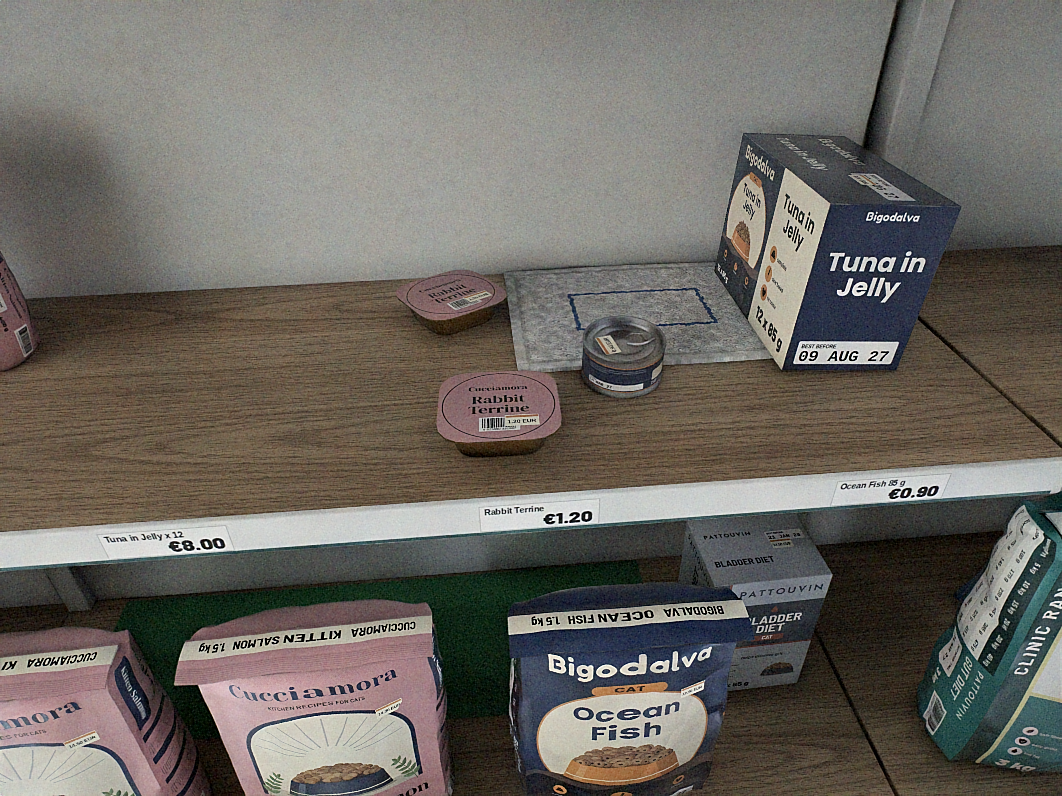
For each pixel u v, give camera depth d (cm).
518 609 62.5
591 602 63.0
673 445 51.7
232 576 99.0
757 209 63.0
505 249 74.9
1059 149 73.9
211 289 74.4
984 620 69.3
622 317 59.3
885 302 55.4
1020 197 76.6
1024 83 69.7
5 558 46.2
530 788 71.9
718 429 53.2
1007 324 65.4
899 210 51.1
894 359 58.6
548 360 60.8
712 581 75.3
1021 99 70.6
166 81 63.2
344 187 69.8
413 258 74.6
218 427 54.4
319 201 70.4
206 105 64.6
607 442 52.1
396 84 64.9
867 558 103.2
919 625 93.5
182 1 59.9
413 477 49.3
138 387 59.2
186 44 61.7
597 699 62.4
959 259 77.4
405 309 69.9
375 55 63.4
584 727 64.7
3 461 51.5
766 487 48.4
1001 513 105.2
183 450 52.2
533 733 66.7
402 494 47.9
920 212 51.3
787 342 57.2
